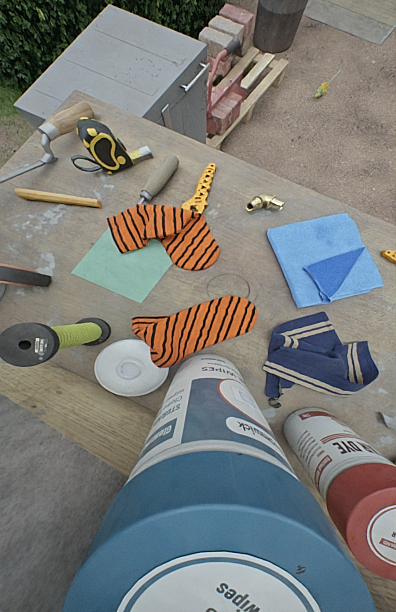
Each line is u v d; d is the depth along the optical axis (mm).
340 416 268
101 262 283
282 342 258
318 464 189
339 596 58
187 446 91
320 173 1216
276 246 271
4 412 131
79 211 289
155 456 92
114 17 644
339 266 260
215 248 276
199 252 275
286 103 1248
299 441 225
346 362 266
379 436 266
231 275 282
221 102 1020
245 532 59
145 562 59
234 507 60
